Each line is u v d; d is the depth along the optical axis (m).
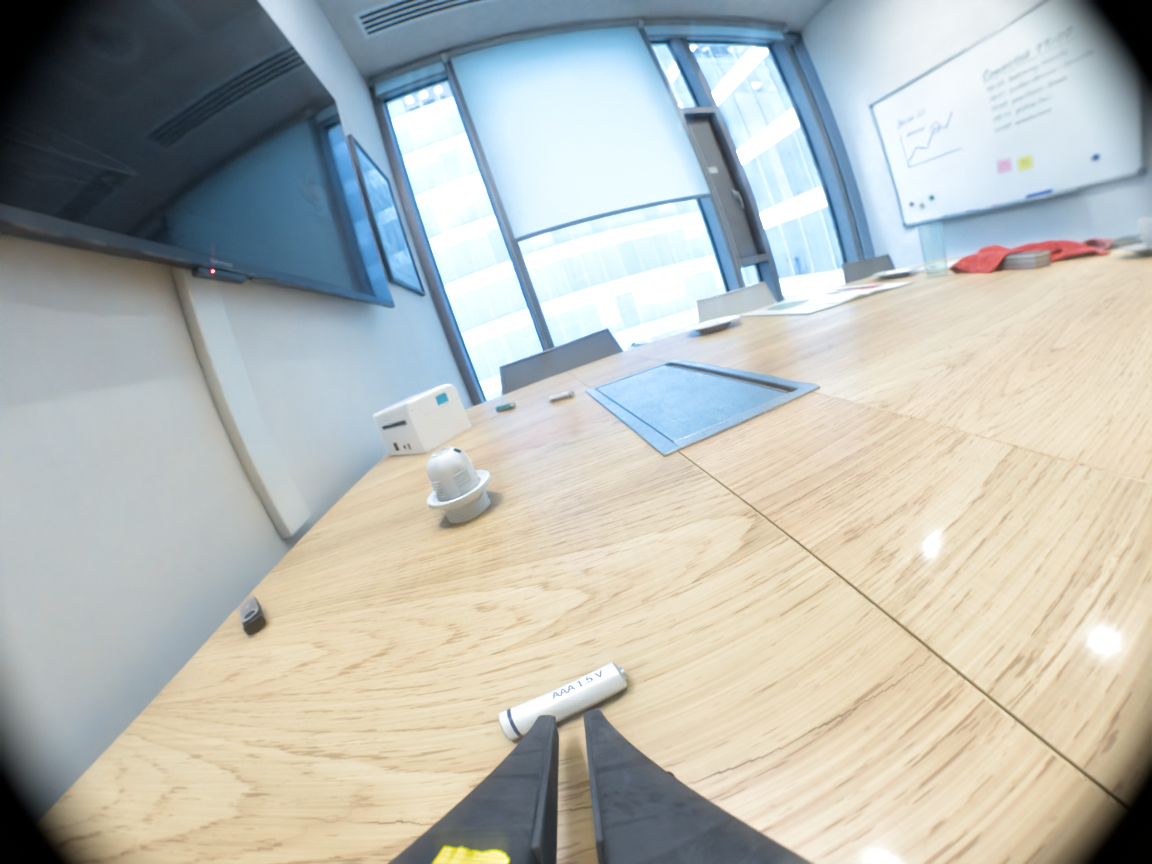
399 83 1.441
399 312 1.206
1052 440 0.094
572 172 1.777
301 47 0.639
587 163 1.773
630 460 0.276
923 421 0.162
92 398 0.159
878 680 0.066
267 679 0.133
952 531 0.093
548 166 1.748
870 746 0.052
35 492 0.107
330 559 0.272
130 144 0.161
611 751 0.056
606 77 1.620
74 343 0.147
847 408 0.219
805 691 0.075
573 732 0.089
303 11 0.662
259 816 0.063
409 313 1.335
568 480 0.279
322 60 0.799
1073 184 0.749
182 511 0.229
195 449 0.266
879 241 2.115
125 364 0.194
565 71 1.577
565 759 0.080
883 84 1.376
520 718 0.090
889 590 0.089
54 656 0.091
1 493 0.088
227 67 0.286
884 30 1.149
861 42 1.316
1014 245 1.140
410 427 0.549
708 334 0.741
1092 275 0.241
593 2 1.291
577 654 0.121
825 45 1.542
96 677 0.107
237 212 0.324
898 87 1.302
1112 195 0.629
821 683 0.074
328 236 0.614
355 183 0.839
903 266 1.998
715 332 0.739
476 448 0.472
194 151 0.241
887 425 0.178
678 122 1.760
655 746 0.077
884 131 1.568
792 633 0.095
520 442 0.427
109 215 0.148
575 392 0.601
